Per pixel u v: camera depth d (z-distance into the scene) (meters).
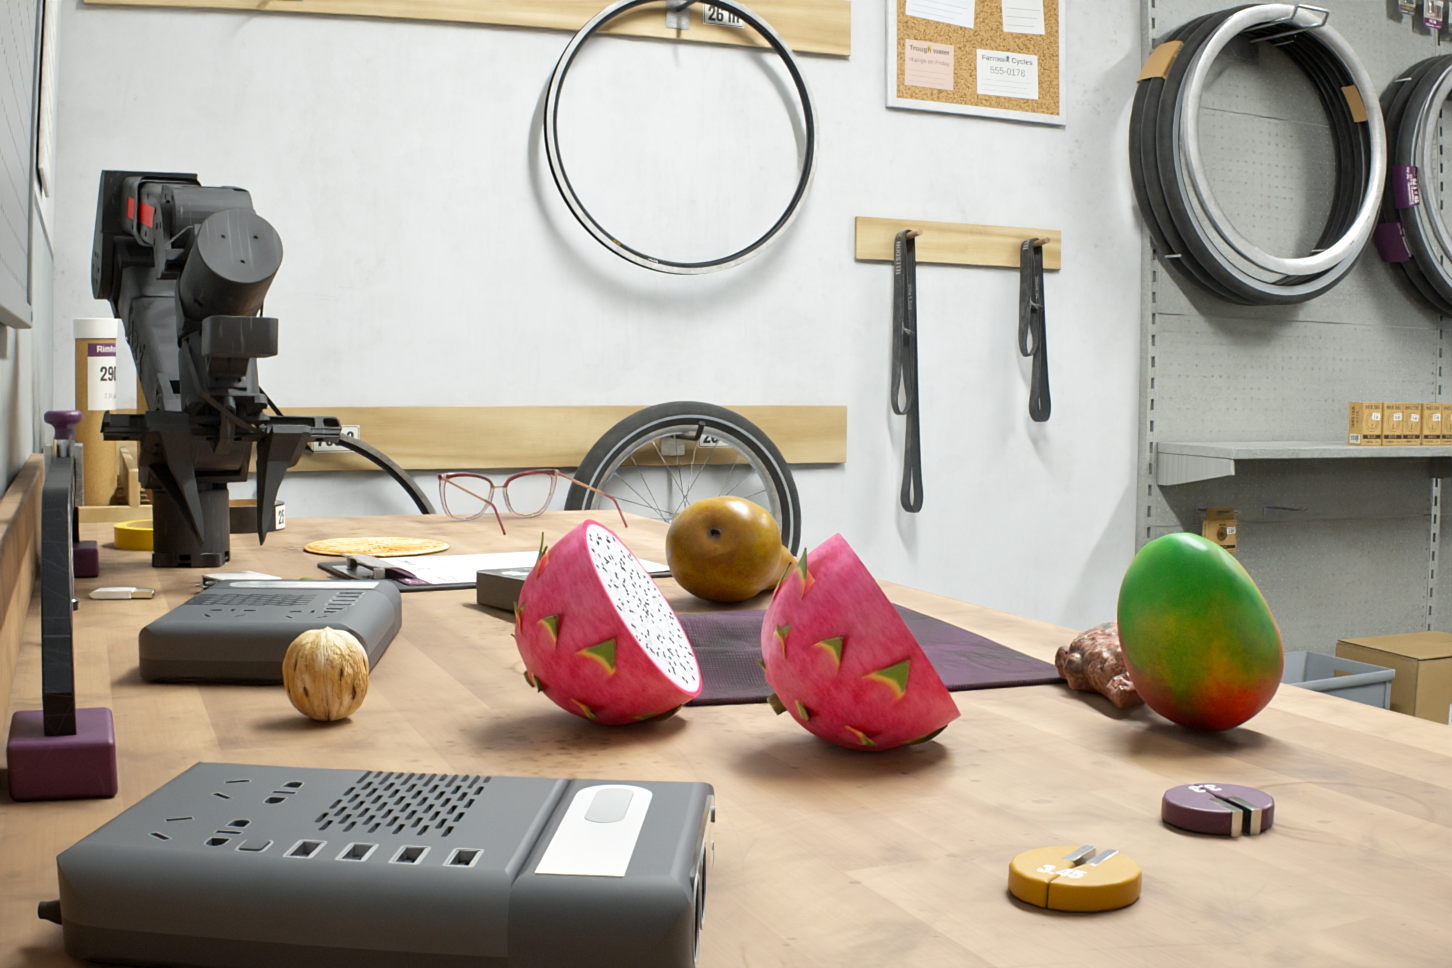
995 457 3.466
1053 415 3.520
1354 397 3.851
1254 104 3.656
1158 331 3.579
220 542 1.183
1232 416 3.688
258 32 2.771
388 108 2.881
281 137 2.806
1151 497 3.605
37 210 1.760
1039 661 0.821
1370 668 3.558
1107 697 0.741
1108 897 0.438
